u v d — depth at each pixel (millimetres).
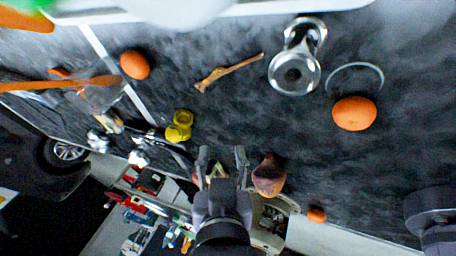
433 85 220
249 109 365
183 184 2862
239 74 310
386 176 366
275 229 540
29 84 294
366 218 524
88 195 8510
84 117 741
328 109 299
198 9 79
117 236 9197
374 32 203
